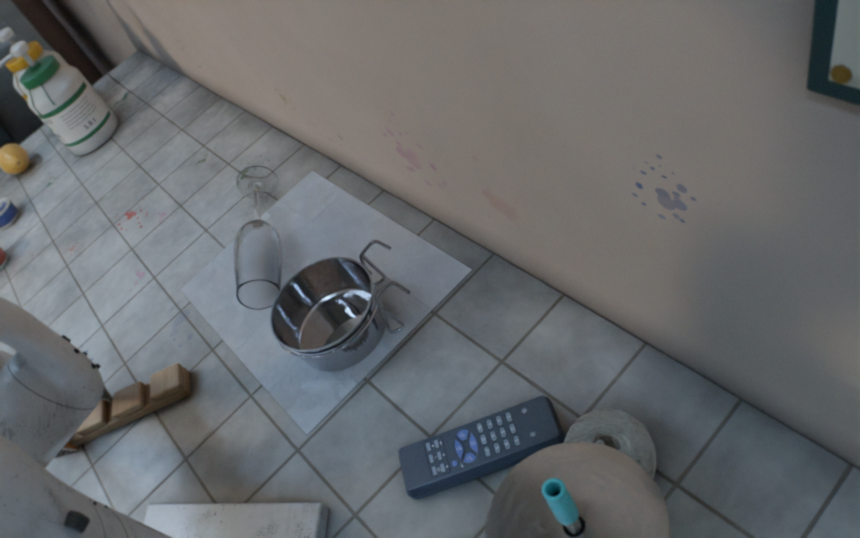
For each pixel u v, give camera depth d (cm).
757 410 51.7
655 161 39.0
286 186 91.3
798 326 39.9
